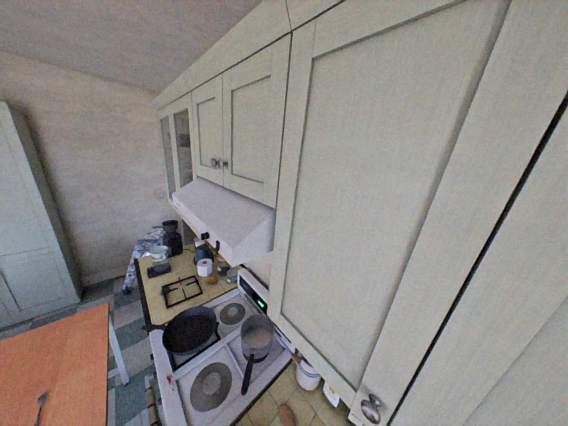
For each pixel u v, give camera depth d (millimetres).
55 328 972
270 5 329
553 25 145
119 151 2095
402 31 222
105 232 2225
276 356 894
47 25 1028
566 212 154
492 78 172
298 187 393
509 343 190
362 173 285
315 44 303
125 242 2402
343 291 347
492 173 181
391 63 235
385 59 239
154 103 1238
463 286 223
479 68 182
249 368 717
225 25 875
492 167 180
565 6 141
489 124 178
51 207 1760
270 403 714
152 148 2303
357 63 266
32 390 732
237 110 527
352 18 255
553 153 154
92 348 898
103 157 2017
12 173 1453
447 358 233
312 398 742
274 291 515
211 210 578
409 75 223
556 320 170
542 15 148
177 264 1487
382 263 283
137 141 2180
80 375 793
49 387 745
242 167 556
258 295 1075
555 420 180
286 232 435
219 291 1250
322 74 310
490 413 216
